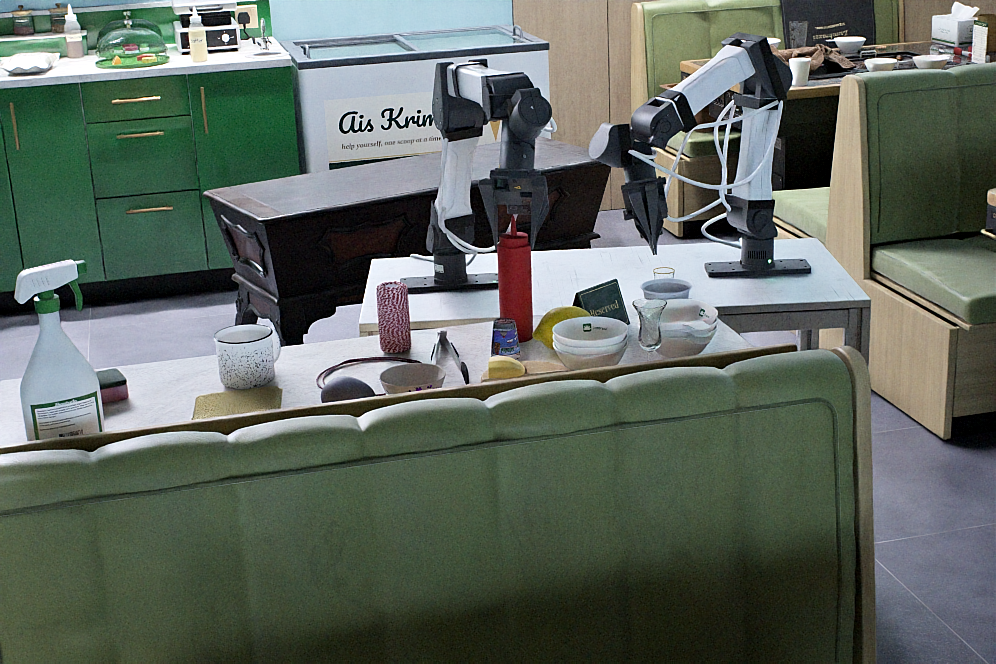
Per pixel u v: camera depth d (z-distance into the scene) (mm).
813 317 2688
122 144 5378
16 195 5340
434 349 2353
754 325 2690
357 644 1953
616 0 6331
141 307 5527
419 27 6178
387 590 1956
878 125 4274
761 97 2732
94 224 5440
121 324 5340
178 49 5581
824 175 5458
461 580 1973
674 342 2260
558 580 2004
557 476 1976
